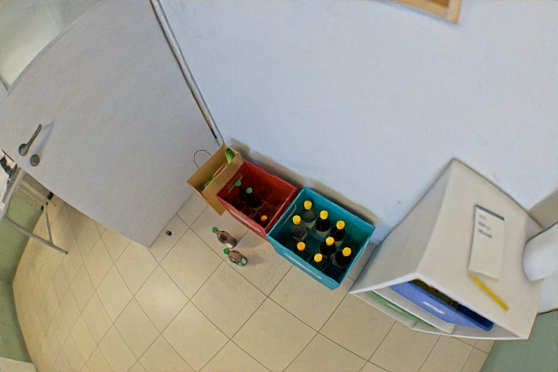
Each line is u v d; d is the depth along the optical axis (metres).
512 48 0.148
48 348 0.804
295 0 0.384
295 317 0.988
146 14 0.631
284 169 1.169
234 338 0.961
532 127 0.195
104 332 0.983
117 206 0.974
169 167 1.195
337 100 0.571
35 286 1.187
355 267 1.072
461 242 0.316
